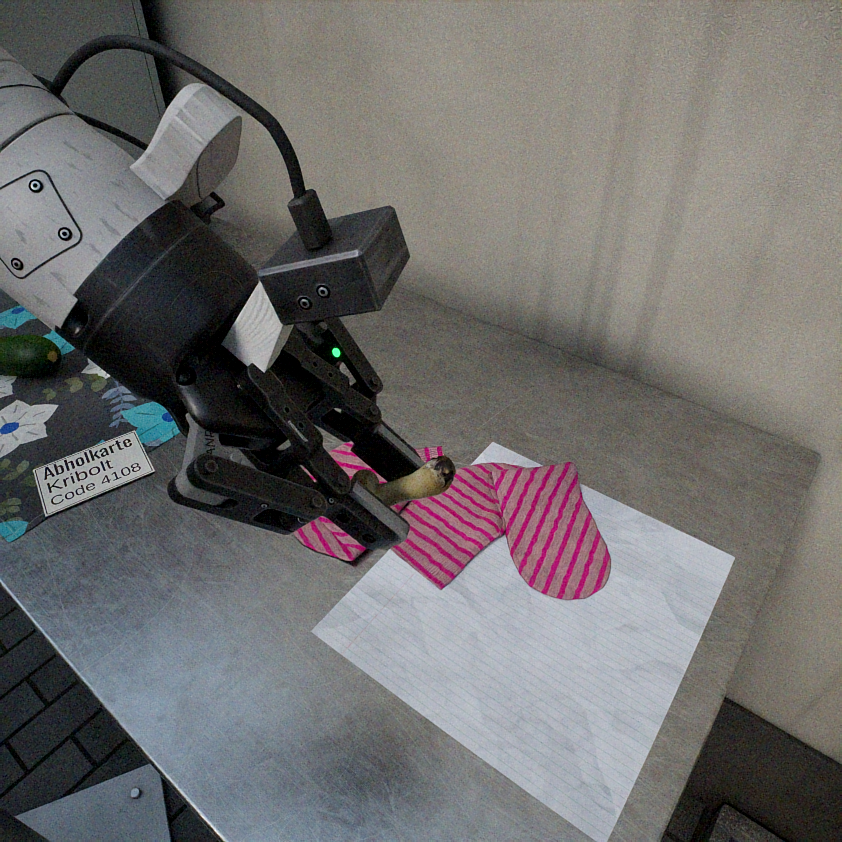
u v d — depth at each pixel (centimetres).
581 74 60.0
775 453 61.9
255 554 53.2
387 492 30.7
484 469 60.1
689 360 69.3
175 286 22.8
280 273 21.2
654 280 66.9
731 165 55.9
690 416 66.4
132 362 23.4
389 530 28.5
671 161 59.1
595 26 56.7
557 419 66.3
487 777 39.5
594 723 42.0
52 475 60.2
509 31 62.1
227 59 89.8
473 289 84.0
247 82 89.8
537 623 48.0
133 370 23.7
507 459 61.7
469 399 68.9
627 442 63.4
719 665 45.0
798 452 62.0
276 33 81.3
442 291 87.9
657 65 55.3
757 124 52.8
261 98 89.8
